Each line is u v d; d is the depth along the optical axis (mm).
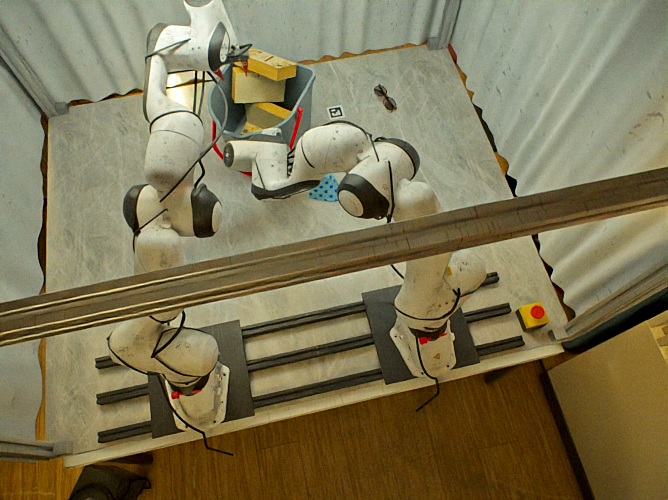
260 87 1706
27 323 566
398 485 2135
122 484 1919
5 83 1677
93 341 1564
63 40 1700
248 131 1838
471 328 1576
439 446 2199
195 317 1596
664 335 1517
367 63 2044
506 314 1594
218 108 1721
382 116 1929
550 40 1423
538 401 2277
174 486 2137
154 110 1079
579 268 1492
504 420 2243
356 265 620
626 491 1801
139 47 1827
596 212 632
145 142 1884
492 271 1656
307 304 1612
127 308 574
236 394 1459
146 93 1107
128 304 575
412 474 2153
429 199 1052
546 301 1612
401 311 1189
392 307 1568
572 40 1318
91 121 1928
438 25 2028
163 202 1078
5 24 1602
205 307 1610
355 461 2176
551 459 2174
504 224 615
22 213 1627
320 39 1965
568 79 1361
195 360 1125
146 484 2141
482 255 1681
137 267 1052
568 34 1322
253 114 1795
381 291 1591
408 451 2192
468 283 1201
